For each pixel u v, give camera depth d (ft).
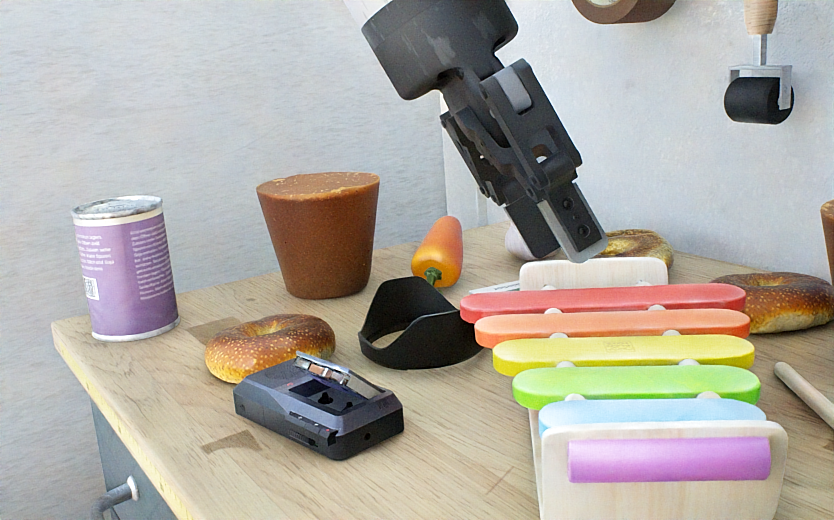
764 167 2.611
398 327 2.334
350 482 1.599
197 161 3.404
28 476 3.270
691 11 2.725
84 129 3.159
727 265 2.691
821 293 2.121
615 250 2.713
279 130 3.564
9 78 2.997
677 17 2.775
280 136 3.571
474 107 1.530
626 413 1.336
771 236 2.638
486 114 1.499
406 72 1.534
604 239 1.502
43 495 3.313
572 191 1.470
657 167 2.972
